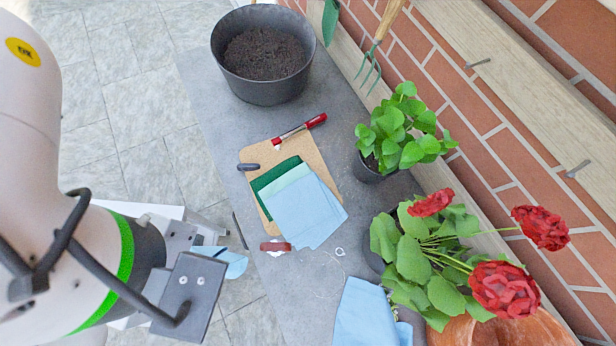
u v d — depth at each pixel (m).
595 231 0.405
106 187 1.500
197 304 0.209
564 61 0.358
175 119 1.697
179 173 1.553
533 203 0.479
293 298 0.557
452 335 0.447
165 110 1.720
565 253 0.462
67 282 0.149
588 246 0.423
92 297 0.169
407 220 0.378
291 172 0.638
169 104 1.740
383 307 0.518
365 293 0.540
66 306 0.153
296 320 0.541
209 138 0.697
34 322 0.139
